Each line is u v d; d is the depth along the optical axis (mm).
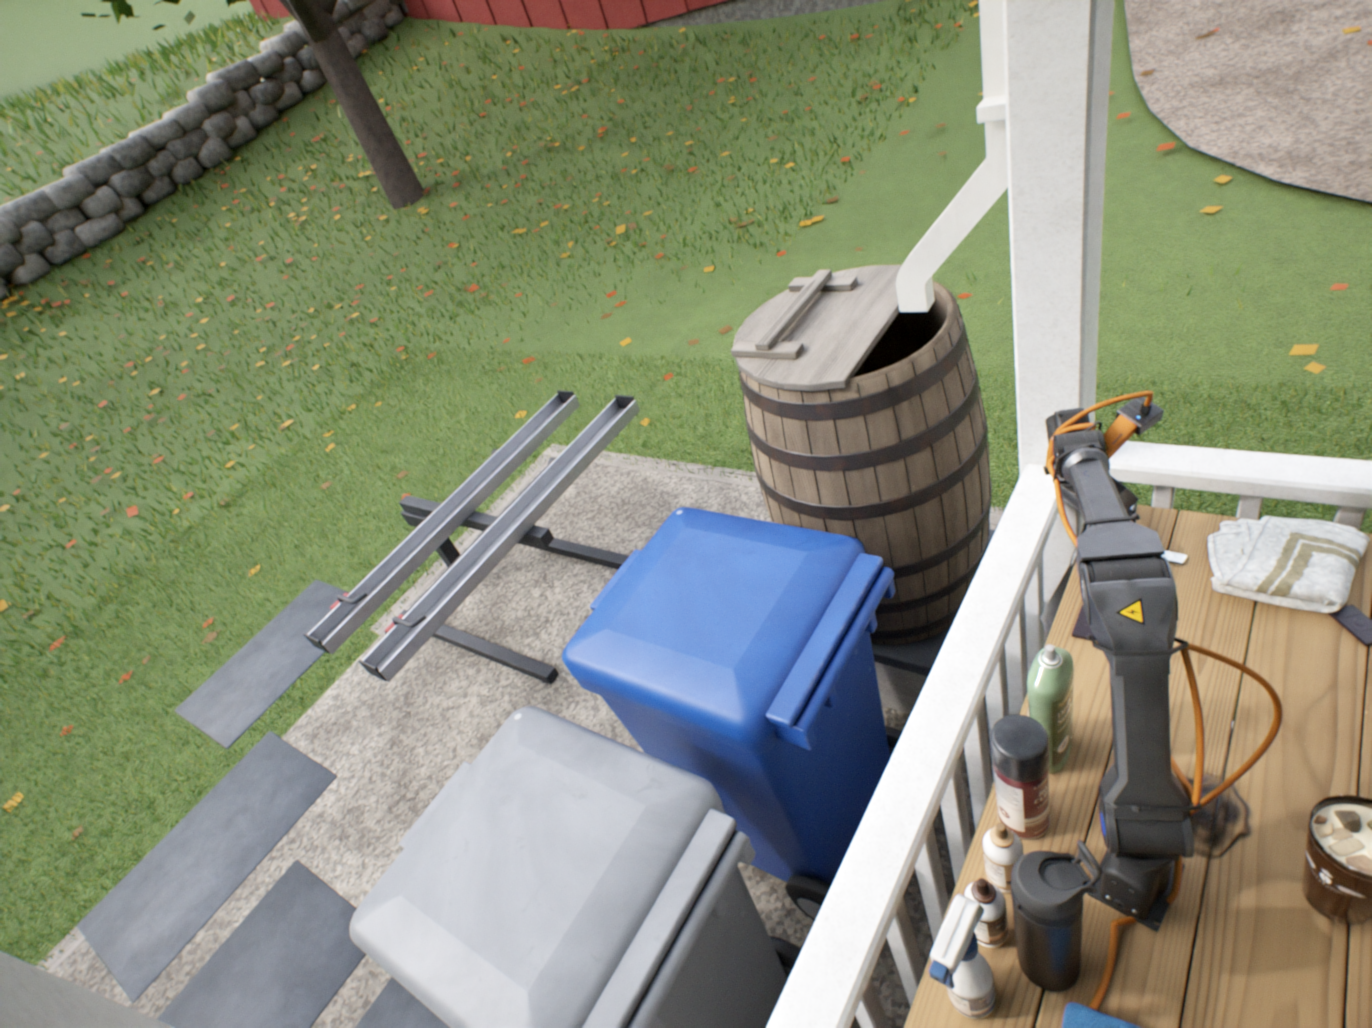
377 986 2097
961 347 1581
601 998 1050
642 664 1448
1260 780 1005
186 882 2575
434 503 2984
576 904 1132
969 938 800
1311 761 1004
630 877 1144
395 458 4404
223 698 3251
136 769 3089
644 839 1180
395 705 2891
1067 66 1029
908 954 1191
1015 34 1035
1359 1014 820
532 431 3137
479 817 1299
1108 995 891
